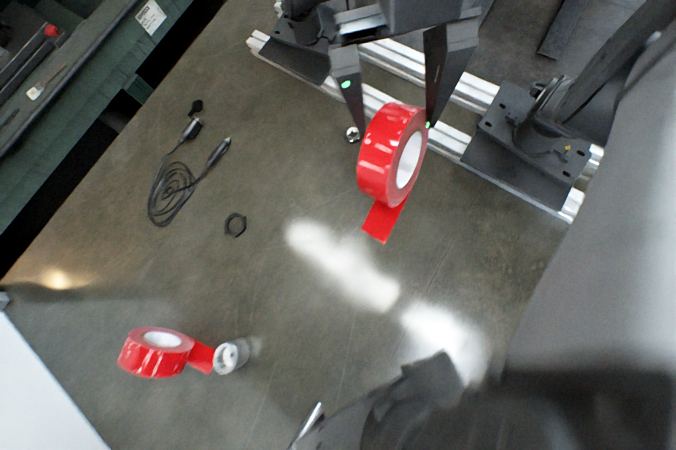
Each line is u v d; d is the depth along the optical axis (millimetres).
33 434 464
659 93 97
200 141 673
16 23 1257
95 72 1311
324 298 536
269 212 599
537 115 354
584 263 76
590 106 178
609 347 53
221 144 638
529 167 502
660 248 59
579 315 66
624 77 164
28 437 456
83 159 1641
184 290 579
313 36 618
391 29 160
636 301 55
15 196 1271
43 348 587
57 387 556
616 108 131
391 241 547
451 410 84
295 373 508
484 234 527
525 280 497
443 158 578
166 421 516
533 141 468
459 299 503
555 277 86
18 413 476
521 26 1475
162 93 730
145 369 446
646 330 50
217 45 749
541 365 65
